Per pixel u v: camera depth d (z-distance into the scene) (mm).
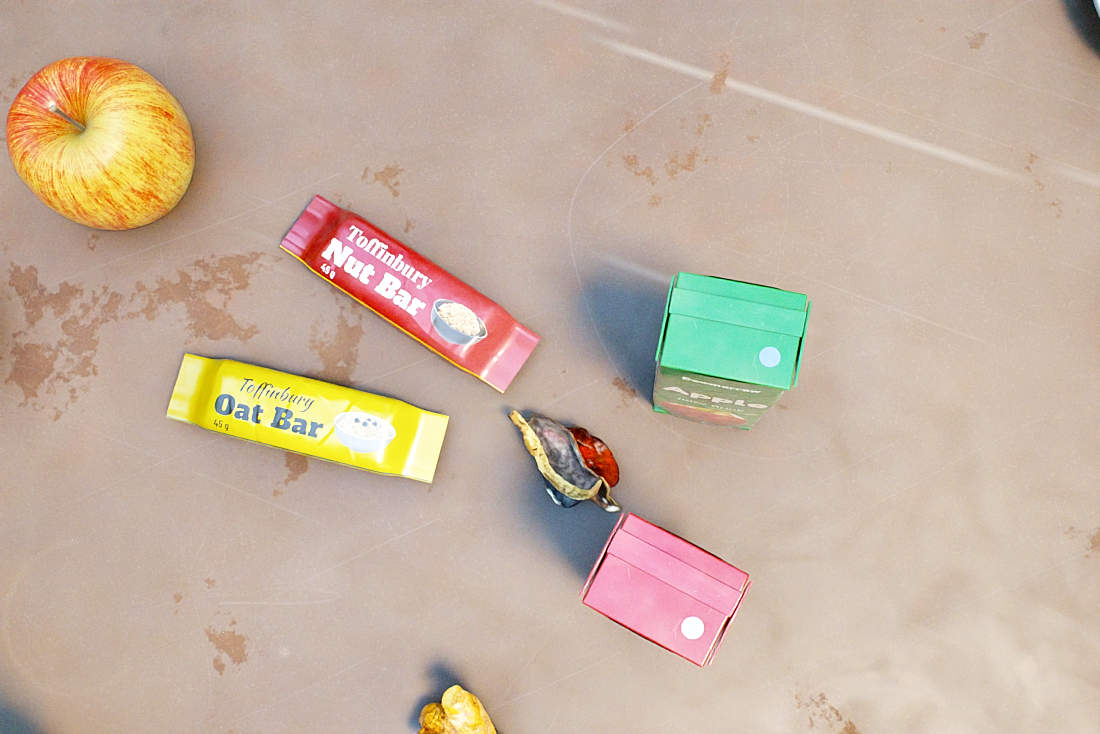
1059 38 510
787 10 524
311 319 519
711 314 381
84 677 499
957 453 483
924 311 494
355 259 500
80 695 498
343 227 503
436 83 534
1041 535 474
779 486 487
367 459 485
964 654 468
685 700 475
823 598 477
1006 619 469
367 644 491
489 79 531
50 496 515
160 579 504
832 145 511
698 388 402
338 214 512
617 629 482
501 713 480
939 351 491
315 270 505
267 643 494
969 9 517
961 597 472
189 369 510
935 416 486
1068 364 485
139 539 508
